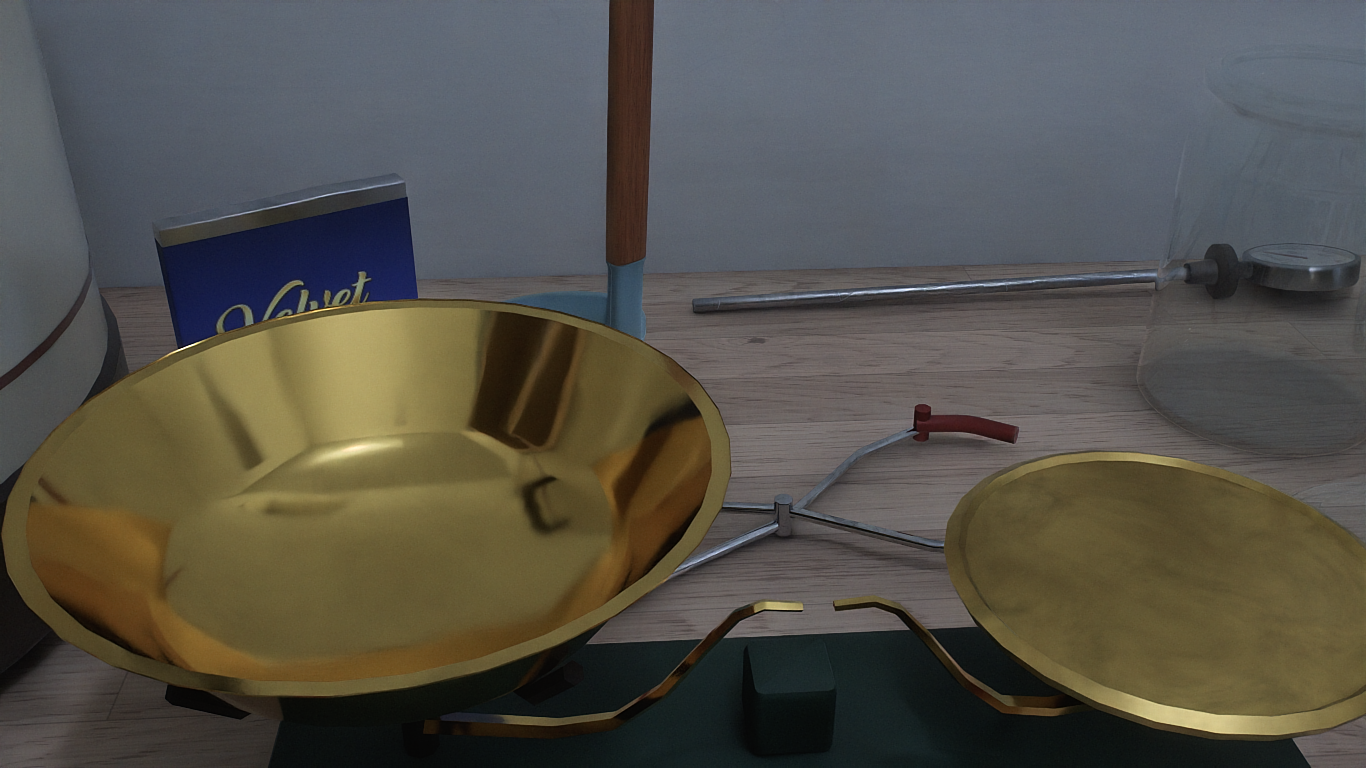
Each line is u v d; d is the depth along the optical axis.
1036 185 0.761
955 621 0.490
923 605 0.498
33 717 0.443
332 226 0.417
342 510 0.368
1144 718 0.305
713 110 0.723
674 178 0.741
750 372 0.659
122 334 0.691
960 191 0.759
